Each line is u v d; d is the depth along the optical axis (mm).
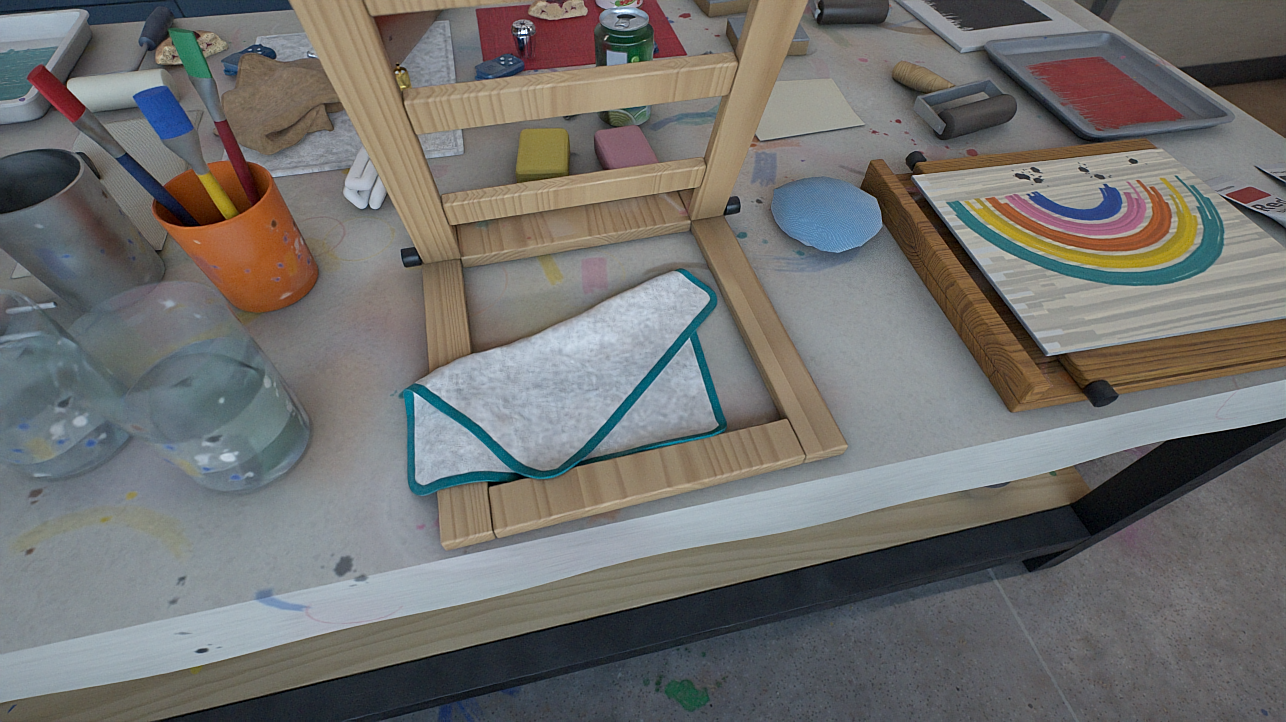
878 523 1006
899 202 579
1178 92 768
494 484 430
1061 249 545
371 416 462
